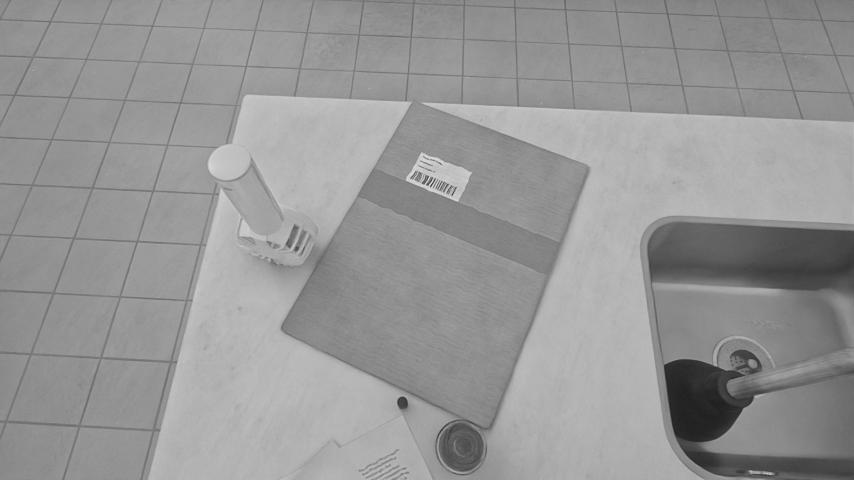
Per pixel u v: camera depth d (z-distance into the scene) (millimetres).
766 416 693
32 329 1494
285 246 570
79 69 1905
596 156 684
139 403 1408
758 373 546
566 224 636
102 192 1686
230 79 1889
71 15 2020
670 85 1887
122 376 1439
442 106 718
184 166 1730
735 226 644
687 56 1944
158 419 1391
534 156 679
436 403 547
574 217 646
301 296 596
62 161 1736
